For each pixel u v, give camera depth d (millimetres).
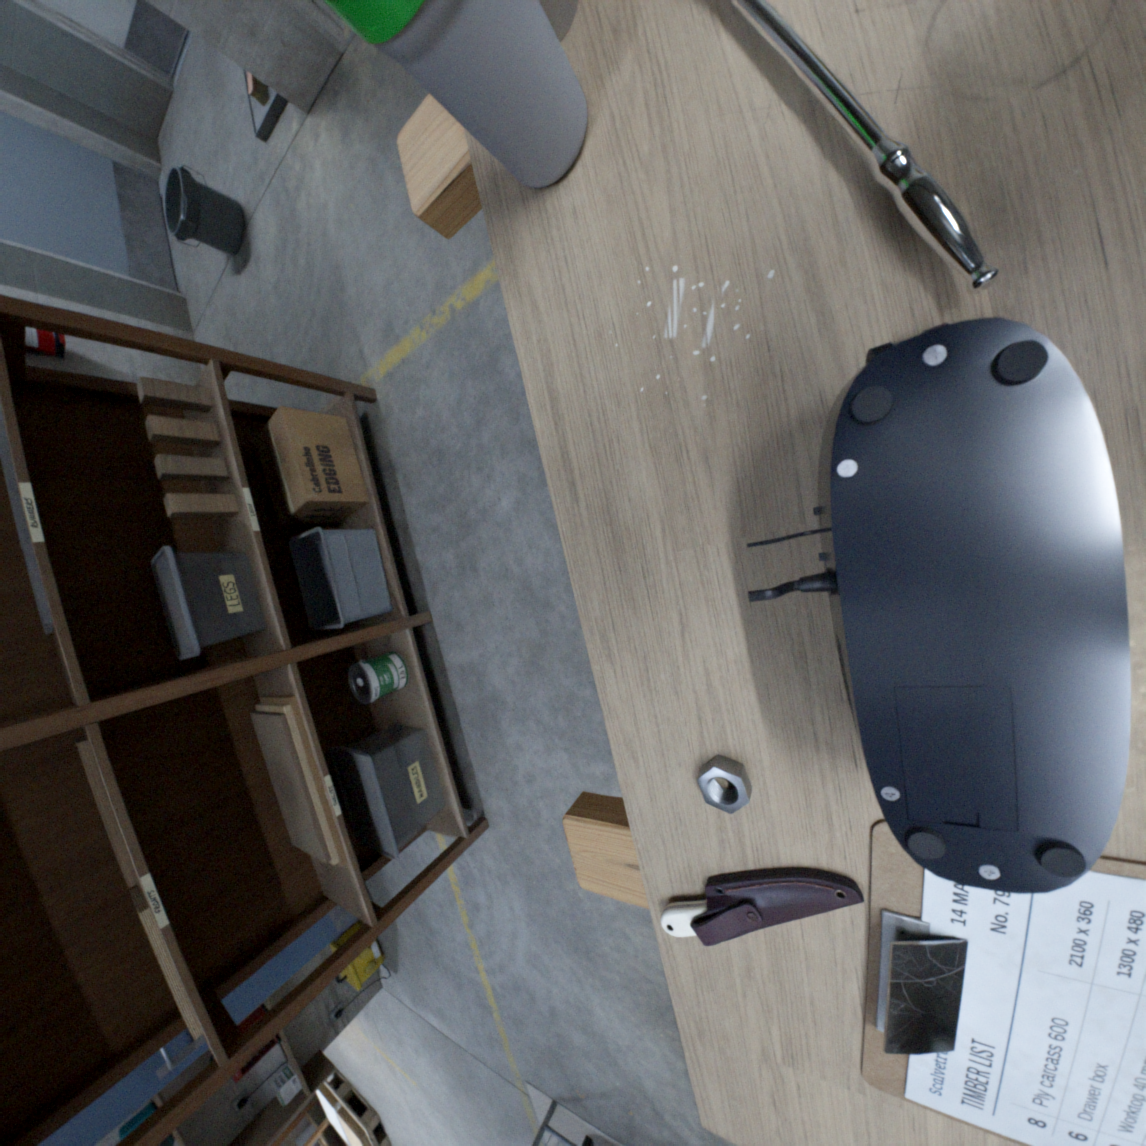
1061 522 98
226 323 2049
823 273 183
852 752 214
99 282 1962
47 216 1854
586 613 291
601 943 1351
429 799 1540
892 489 116
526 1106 1887
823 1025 249
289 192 1549
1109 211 131
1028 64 132
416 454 1396
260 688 1234
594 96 221
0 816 775
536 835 1424
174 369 2221
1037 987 180
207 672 913
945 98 147
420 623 1459
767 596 139
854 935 229
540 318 268
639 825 301
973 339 101
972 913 191
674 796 279
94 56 1762
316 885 1289
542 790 1362
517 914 1581
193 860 1043
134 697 798
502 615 1311
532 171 229
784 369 199
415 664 1422
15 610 850
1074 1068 174
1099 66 122
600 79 217
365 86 1226
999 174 145
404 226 1240
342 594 1275
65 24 1602
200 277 2149
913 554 117
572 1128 1693
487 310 1126
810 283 186
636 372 240
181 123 2021
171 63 1939
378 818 1285
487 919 1709
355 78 1244
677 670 261
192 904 1020
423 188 336
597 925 1344
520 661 1305
